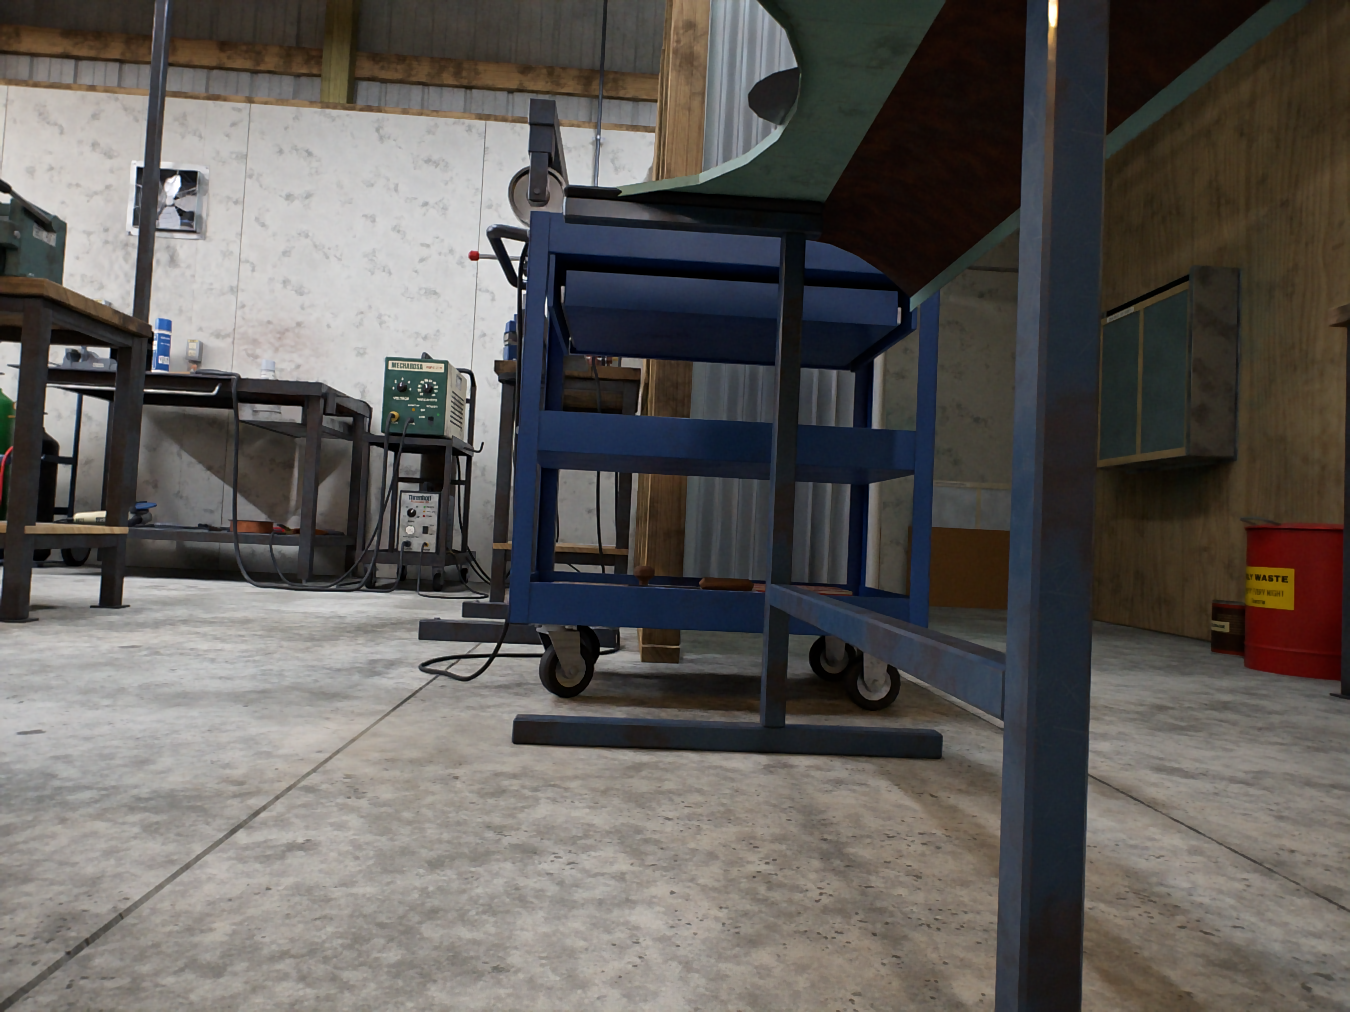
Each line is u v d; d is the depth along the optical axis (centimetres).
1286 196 295.2
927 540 152.9
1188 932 70.1
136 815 85.2
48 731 115.2
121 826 82.1
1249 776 122.3
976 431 476.0
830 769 115.1
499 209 466.1
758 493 224.4
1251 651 246.6
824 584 195.2
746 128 221.0
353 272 460.4
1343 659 200.8
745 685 177.7
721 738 121.9
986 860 84.2
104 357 451.6
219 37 475.6
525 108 483.9
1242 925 72.0
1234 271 316.2
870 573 218.9
